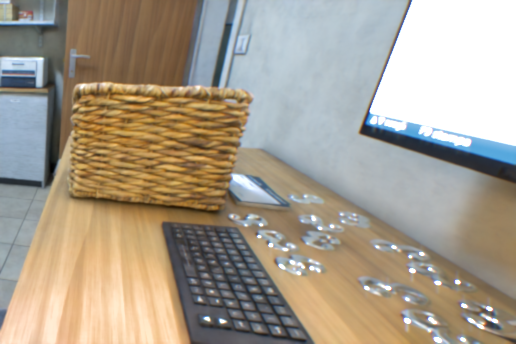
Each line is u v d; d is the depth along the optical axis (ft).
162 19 7.738
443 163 1.991
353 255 1.939
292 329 1.328
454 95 1.496
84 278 1.719
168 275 1.749
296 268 1.797
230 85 5.251
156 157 2.405
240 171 3.294
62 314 1.483
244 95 2.139
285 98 3.704
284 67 3.784
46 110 8.462
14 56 9.581
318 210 2.491
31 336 1.367
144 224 2.263
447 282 1.694
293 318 1.399
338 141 2.851
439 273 1.787
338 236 2.139
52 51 9.300
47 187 9.373
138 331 1.397
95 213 2.410
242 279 1.631
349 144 2.727
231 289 1.583
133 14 7.799
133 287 1.657
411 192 2.170
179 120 2.294
